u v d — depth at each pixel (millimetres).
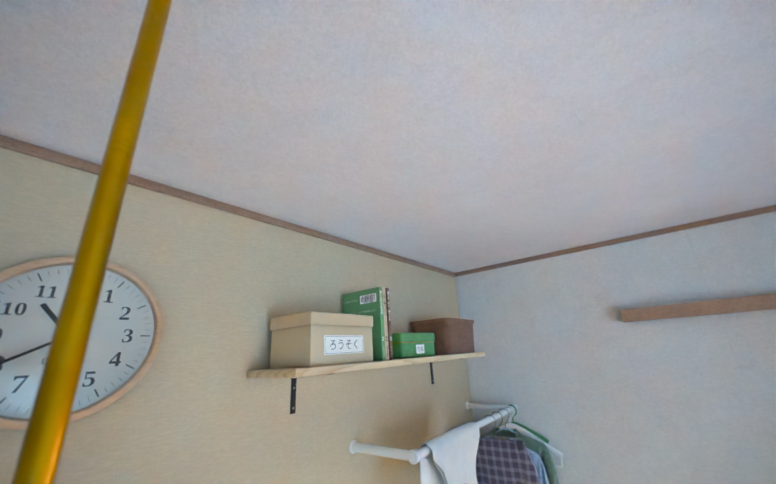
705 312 1270
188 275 840
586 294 1579
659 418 1320
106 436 646
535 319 1694
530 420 1601
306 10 445
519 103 642
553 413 1549
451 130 708
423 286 1720
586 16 478
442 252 1593
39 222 651
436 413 1518
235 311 911
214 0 426
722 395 1229
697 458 1231
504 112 664
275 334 935
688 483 1230
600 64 563
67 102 571
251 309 949
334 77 555
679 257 1398
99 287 150
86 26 447
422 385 1490
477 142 756
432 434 1454
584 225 1346
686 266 1378
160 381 737
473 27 484
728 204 1222
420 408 1436
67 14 431
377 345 1070
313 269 1168
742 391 1201
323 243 1240
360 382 1203
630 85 614
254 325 943
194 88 559
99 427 642
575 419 1491
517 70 565
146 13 203
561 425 1518
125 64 507
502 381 1723
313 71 541
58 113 593
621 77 594
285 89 573
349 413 1127
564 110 670
